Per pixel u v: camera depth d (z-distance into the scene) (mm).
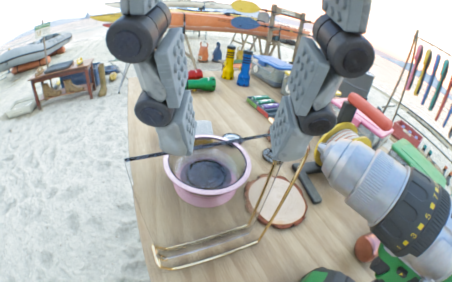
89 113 1845
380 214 84
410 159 318
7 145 1229
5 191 852
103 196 1087
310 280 174
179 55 53
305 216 297
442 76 1302
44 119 1670
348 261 229
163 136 71
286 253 249
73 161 1272
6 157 1109
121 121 1778
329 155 117
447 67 1215
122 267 761
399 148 351
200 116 534
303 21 2824
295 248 255
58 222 851
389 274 86
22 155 1187
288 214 299
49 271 594
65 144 1408
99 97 2159
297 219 292
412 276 67
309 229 283
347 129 325
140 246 879
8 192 859
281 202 200
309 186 347
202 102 603
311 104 54
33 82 1593
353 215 304
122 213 1020
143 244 240
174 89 53
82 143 1453
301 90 52
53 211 897
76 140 1472
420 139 1106
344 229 280
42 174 1097
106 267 736
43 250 673
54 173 1137
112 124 1723
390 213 77
